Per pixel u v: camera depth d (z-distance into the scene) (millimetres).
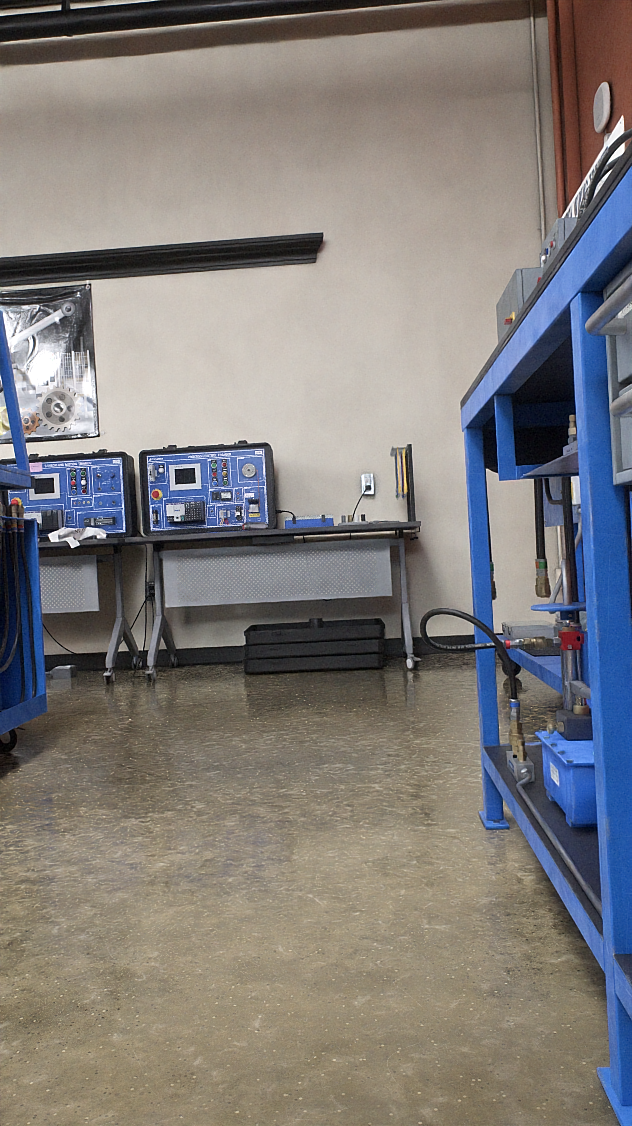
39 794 2387
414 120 5084
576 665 1811
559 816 1400
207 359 5176
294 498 5150
